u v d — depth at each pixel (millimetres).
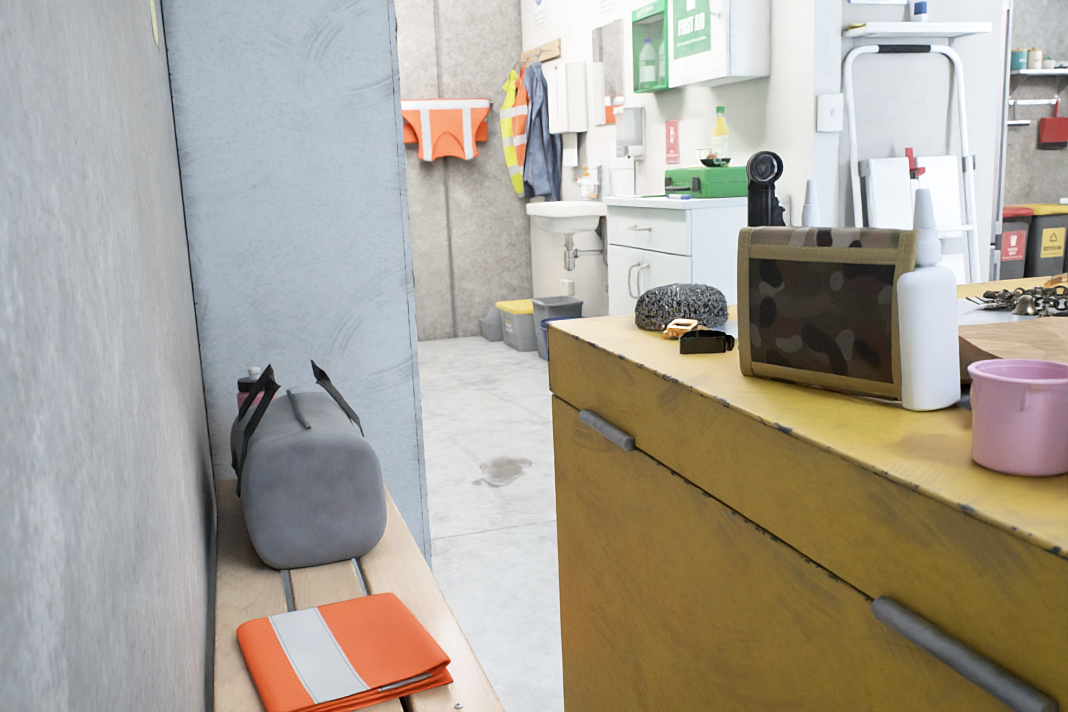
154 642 708
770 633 570
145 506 740
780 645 561
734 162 3588
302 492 1447
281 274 2013
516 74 5726
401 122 2036
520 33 5856
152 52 1432
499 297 6100
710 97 3714
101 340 594
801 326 607
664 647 726
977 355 562
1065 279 1068
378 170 2038
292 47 1945
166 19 1866
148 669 658
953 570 414
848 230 574
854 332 575
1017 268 6772
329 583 1416
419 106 5635
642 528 744
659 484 705
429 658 1135
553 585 2415
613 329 864
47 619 371
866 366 572
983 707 405
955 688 420
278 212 1990
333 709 1074
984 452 443
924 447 482
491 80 5851
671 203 3208
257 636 1217
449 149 5733
